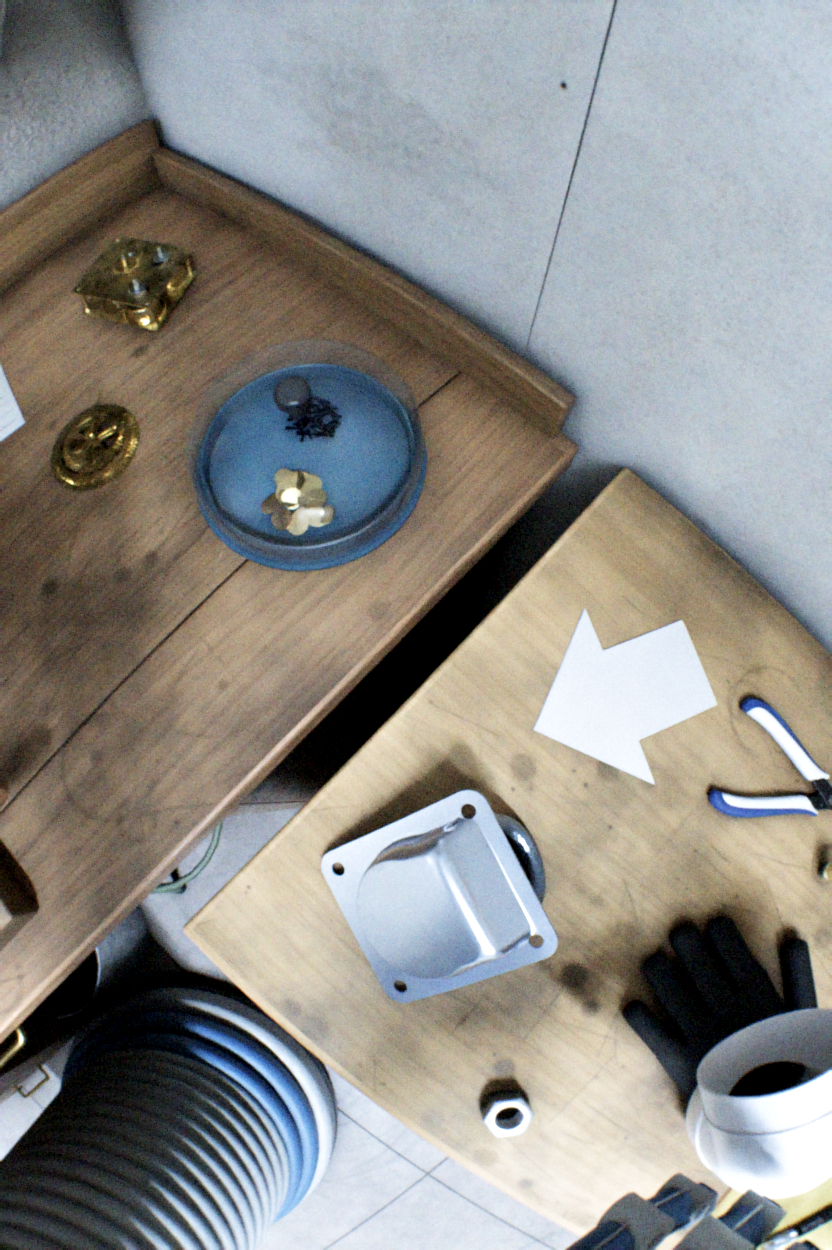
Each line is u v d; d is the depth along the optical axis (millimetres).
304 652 447
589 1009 358
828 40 147
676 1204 187
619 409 450
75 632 447
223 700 435
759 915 376
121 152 535
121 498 481
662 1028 340
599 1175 316
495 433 505
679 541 459
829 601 413
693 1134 292
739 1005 337
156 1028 949
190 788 416
